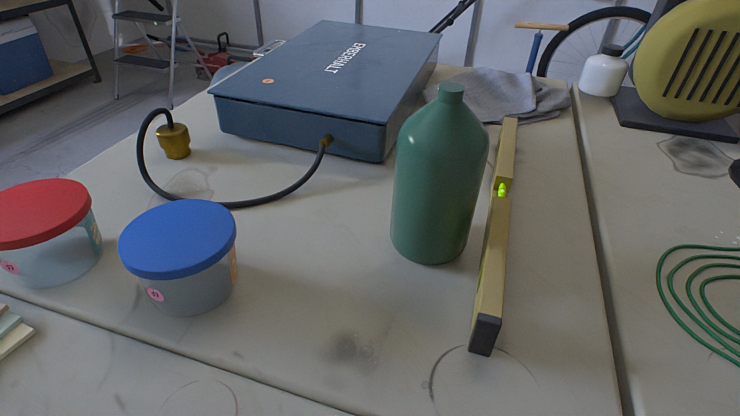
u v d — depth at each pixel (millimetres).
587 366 397
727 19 672
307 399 367
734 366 402
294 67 767
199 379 376
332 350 403
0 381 369
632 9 2015
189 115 789
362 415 360
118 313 429
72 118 2341
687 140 766
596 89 905
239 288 460
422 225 455
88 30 3075
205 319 427
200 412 353
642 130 796
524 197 612
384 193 609
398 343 411
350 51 848
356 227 547
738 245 542
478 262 503
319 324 426
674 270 496
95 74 2709
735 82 718
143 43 3414
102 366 383
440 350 406
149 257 383
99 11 3126
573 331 428
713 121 804
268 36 3207
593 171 676
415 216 453
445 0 2676
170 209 439
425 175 416
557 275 490
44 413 348
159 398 361
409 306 448
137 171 635
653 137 774
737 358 409
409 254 489
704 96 743
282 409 357
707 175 675
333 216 564
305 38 909
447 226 453
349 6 2886
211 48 3365
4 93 2315
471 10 2664
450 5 2684
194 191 599
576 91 943
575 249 526
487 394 373
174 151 656
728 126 789
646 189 638
